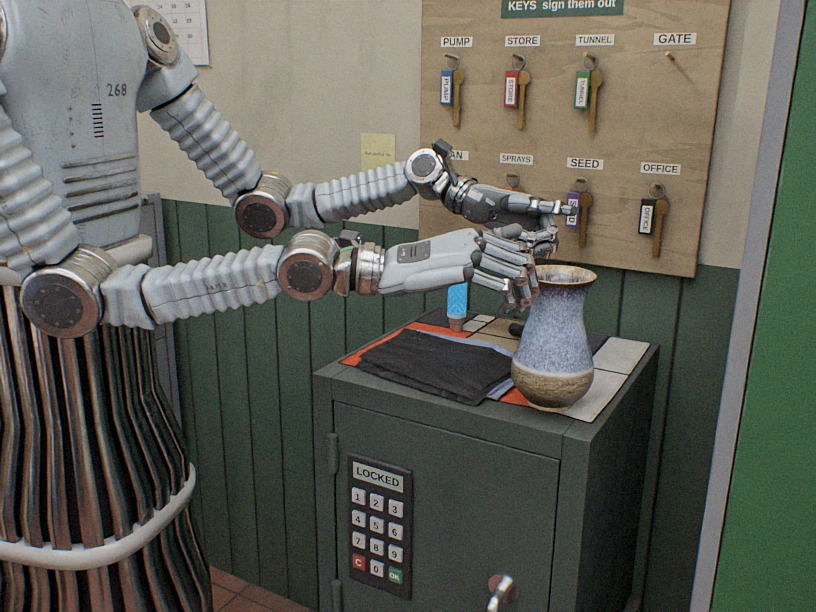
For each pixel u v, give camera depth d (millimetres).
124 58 985
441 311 1380
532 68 1207
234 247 1667
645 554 1354
